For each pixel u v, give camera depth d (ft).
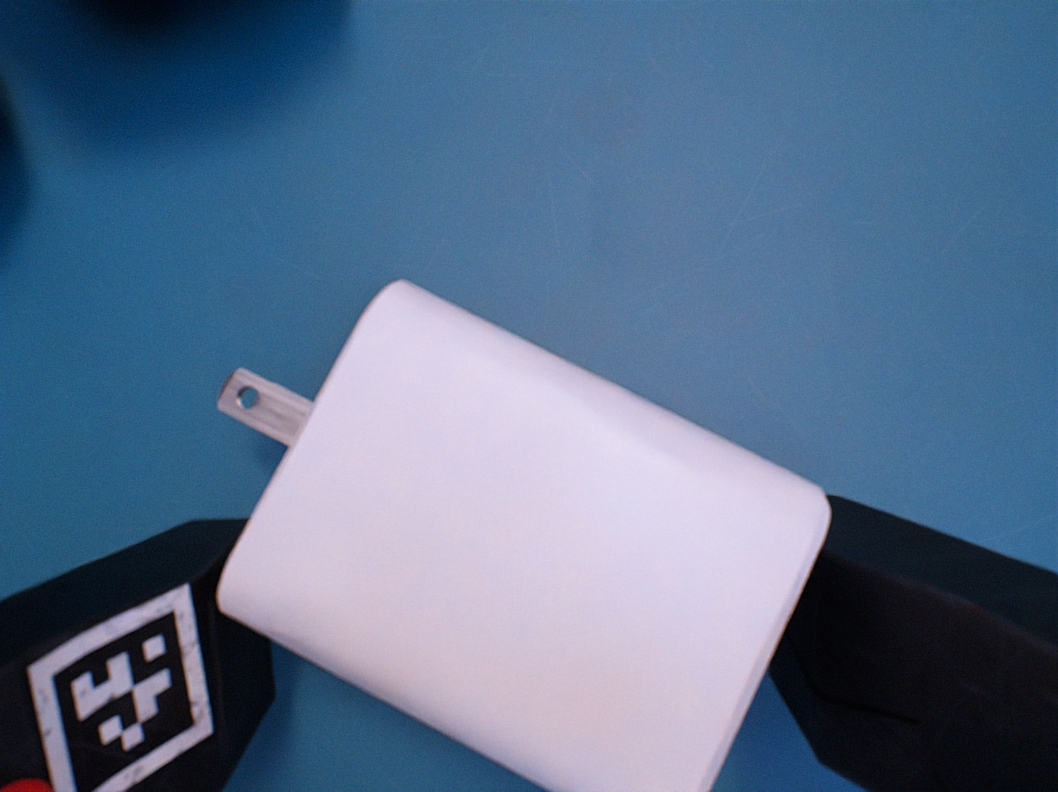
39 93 0.473
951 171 0.457
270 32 0.477
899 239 0.452
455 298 0.451
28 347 0.451
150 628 0.271
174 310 0.453
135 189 0.464
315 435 0.285
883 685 0.277
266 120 0.468
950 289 0.447
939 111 0.463
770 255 0.452
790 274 0.450
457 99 0.468
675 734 0.268
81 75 0.475
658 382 0.442
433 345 0.289
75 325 0.452
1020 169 0.457
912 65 0.467
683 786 0.266
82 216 0.462
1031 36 0.469
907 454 0.434
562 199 0.458
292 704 0.420
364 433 0.285
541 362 0.294
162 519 0.436
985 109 0.462
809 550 0.277
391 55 0.473
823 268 0.450
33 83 0.474
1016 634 0.228
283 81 0.472
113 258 0.458
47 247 0.459
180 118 0.469
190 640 0.284
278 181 0.463
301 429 0.287
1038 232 0.451
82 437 0.443
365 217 0.459
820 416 0.438
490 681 0.272
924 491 0.431
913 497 0.431
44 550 0.434
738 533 0.278
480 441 0.284
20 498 0.439
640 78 0.468
